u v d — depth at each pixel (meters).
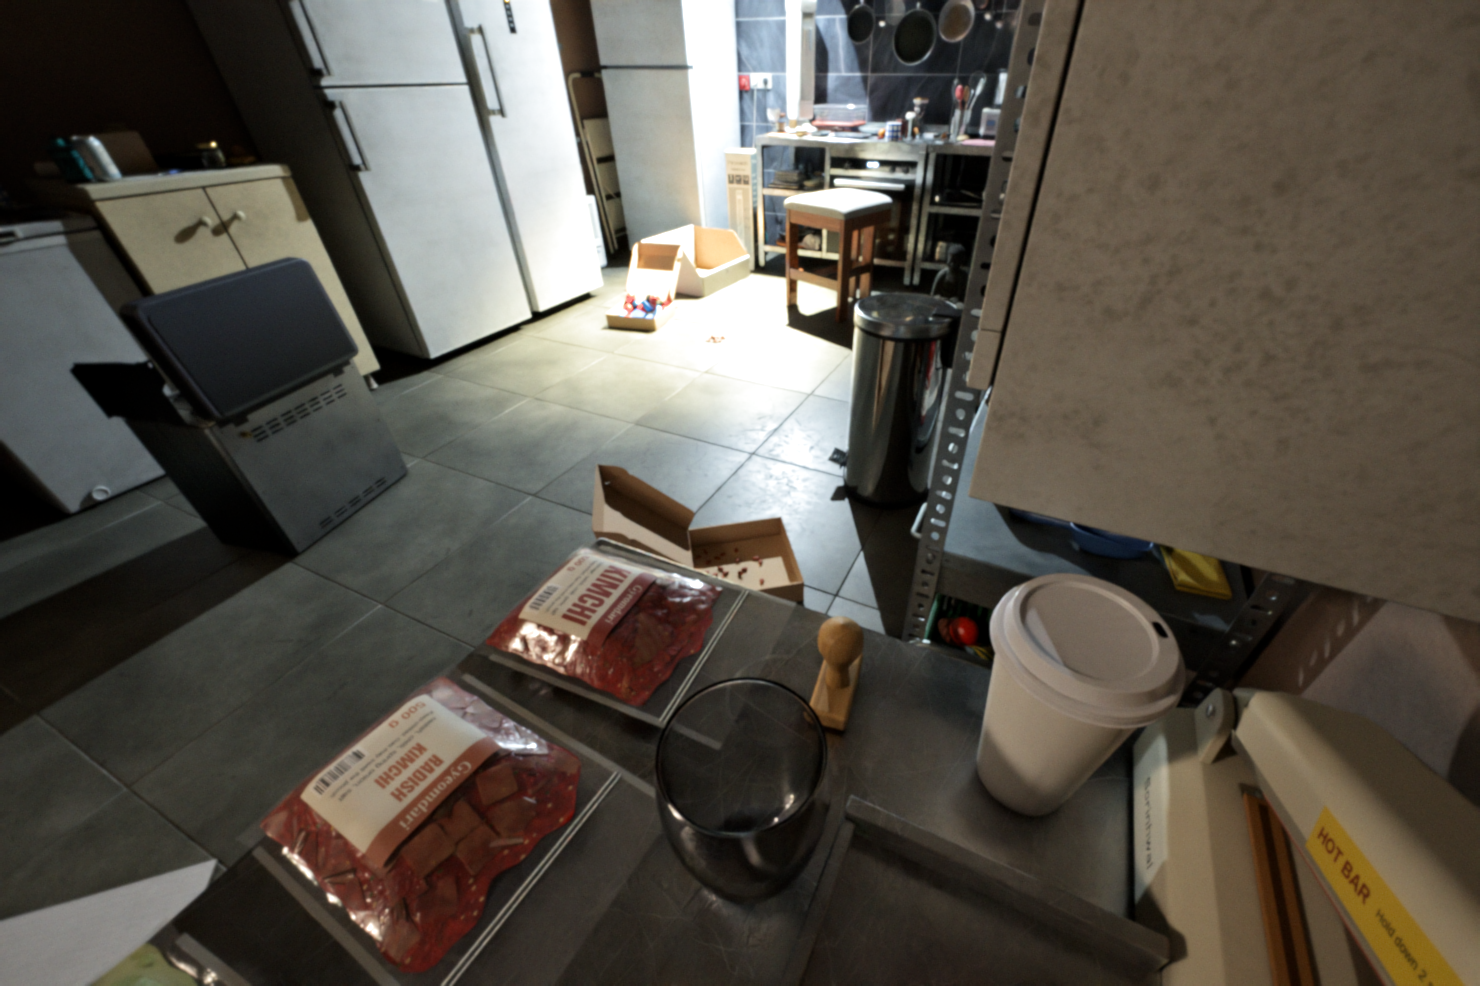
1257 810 0.301
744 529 1.883
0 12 1.969
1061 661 0.277
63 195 1.897
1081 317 0.310
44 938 1.029
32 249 1.778
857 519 1.998
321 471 1.880
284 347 1.684
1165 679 0.266
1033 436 0.358
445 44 2.629
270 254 2.285
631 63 3.910
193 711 1.400
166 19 2.308
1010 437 0.365
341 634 1.593
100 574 1.778
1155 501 0.348
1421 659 0.490
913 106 3.941
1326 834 0.205
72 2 2.096
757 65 4.204
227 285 1.543
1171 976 0.257
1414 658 0.498
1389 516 0.301
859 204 3.241
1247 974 0.249
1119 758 0.388
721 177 4.421
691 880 0.330
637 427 2.507
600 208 4.489
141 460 2.123
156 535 1.926
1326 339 0.271
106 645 1.560
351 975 0.295
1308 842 0.213
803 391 2.788
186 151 2.454
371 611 1.658
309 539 1.870
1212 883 0.277
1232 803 0.307
